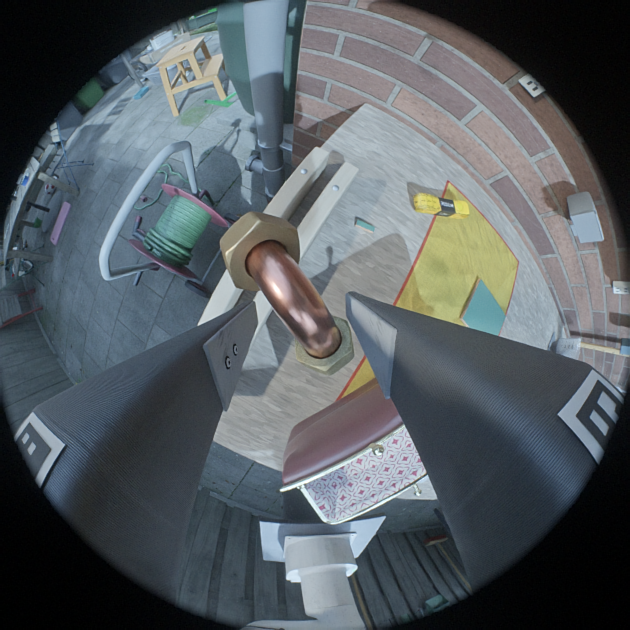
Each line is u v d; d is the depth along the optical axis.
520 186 0.196
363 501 0.172
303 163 0.198
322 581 0.137
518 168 0.169
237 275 0.083
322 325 0.076
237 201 1.045
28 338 0.576
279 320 0.251
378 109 0.245
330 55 0.155
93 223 0.918
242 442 0.255
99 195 0.901
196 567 0.391
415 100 0.190
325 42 0.125
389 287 0.262
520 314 0.296
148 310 1.026
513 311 0.292
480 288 0.270
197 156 0.992
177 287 1.040
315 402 0.261
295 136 0.432
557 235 0.191
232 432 0.253
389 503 1.278
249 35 0.116
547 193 0.151
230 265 0.078
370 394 0.205
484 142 0.181
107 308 0.985
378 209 0.255
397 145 0.252
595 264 0.117
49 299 0.867
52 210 0.722
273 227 0.077
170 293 1.037
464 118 0.166
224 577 0.406
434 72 0.113
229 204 1.042
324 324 0.076
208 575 0.369
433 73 0.116
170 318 1.044
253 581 0.465
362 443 0.153
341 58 0.156
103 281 0.969
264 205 1.062
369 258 0.257
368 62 0.149
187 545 0.532
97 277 0.960
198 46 0.366
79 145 0.720
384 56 0.124
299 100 0.297
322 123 0.350
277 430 0.258
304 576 0.155
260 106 0.365
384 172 0.253
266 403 0.255
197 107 0.940
